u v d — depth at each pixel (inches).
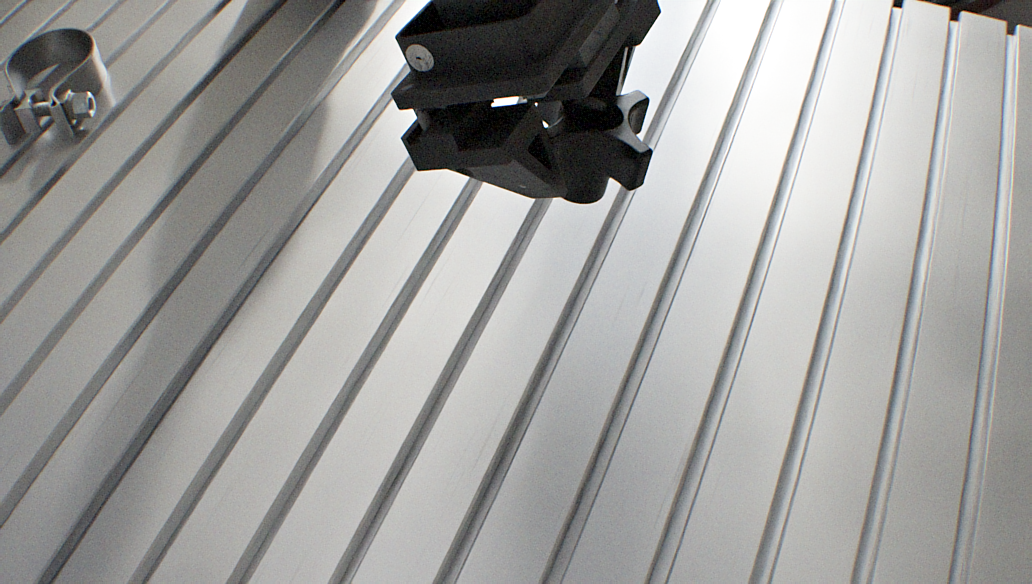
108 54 31.11
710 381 22.12
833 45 30.01
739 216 25.38
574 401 21.91
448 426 21.60
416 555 19.63
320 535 19.97
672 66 29.47
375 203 26.11
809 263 24.27
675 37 30.42
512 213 25.70
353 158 27.29
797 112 27.97
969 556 19.08
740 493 20.27
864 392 21.75
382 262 24.76
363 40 31.03
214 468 21.59
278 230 25.61
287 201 26.29
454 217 26.18
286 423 21.76
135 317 23.87
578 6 15.22
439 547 19.74
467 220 25.59
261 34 31.34
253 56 30.58
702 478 20.55
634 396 22.00
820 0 31.62
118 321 23.80
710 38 30.34
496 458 21.16
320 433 21.75
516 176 16.00
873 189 25.87
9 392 22.63
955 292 23.50
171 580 19.34
